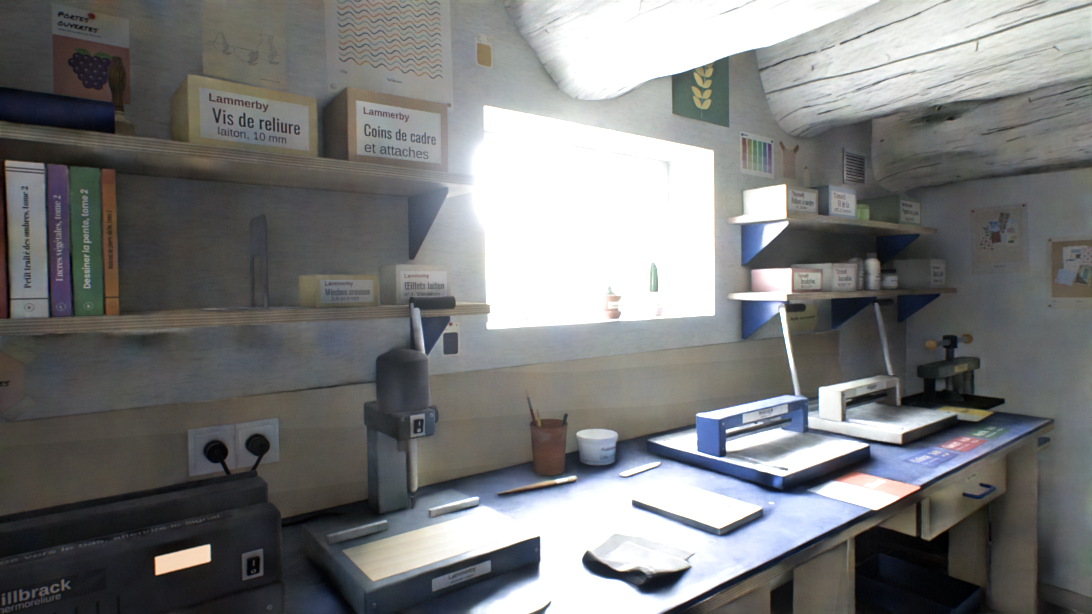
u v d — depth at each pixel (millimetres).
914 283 2705
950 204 2814
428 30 1411
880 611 2097
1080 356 2461
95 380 1042
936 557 2336
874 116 2168
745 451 1503
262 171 1051
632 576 944
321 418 1252
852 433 1772
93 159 938
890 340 2873
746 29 1317
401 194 1333
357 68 1311
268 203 1207
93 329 859
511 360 1564
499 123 1670
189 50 1122
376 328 1344
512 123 1672
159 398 1099
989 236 2696
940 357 2862
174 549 766
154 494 876
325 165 1053
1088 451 2448
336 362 1292
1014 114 2333
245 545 816
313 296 1108
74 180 849
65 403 1018
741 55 2144
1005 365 2661
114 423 1041
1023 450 2022
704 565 986
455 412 1441
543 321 1779
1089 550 2453
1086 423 2451
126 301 1068
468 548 955
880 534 2541
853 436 1793
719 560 1003
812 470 1386
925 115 2572
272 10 1207
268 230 1207
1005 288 2655
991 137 2400
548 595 897
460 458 1451
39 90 994
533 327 1605
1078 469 2474
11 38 972
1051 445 2541
